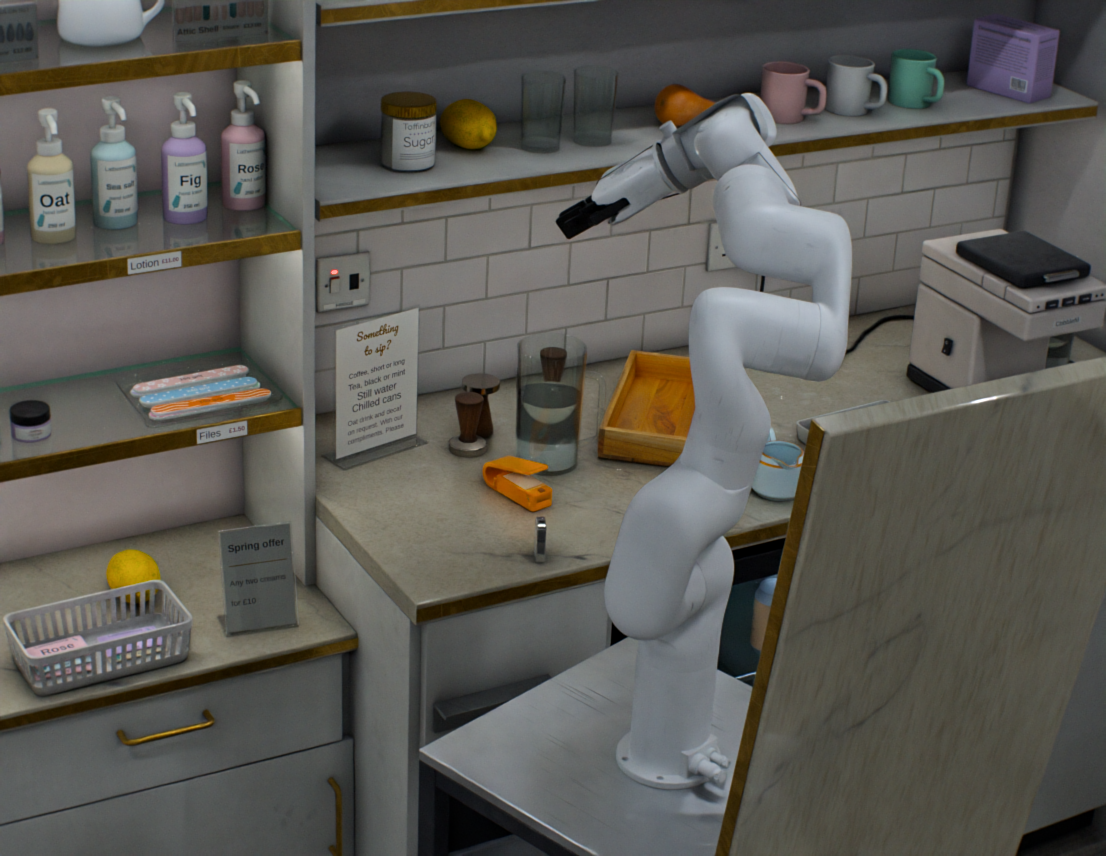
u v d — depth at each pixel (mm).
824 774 1801
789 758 1762
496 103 3196
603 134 3183
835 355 2234
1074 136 3632
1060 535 1781
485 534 2930
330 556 3003
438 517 2969
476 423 3140
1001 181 3770
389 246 3192
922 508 1664
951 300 3347
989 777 1940
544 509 3006
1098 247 3631
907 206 3681
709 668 2395
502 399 3336
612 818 2377
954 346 3353
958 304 3333
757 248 2263
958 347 3345
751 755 1744
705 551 2334
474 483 3069
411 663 2812
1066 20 3592
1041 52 3437
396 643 2836
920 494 1653
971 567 1741
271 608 2945
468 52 3135
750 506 3044
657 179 2603
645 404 3317
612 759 2484
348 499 3005
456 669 2834
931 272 3372
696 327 2217
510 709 2571
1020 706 1899
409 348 3118
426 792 2501
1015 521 1737
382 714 2934
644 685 2409
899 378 3486
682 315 3531
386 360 3096
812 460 1584
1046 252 3291
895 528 1661
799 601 1652
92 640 2896
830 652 1709
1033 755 1958
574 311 3416
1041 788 3643
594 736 2527
